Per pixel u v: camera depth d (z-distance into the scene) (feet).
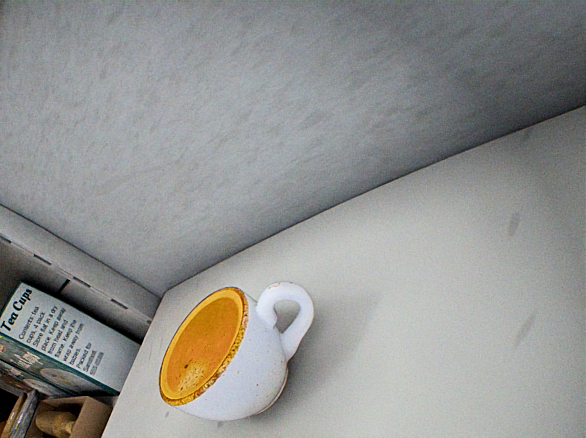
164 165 0.749
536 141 0.295
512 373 0.281
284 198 0.714
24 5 0.418
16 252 1.290
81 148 0.769
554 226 0.265
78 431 1.553
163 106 0.590
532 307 0.276
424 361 0.381
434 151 0.446
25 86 0.611
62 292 1.525
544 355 0.254
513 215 0.316
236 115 0.558
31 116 0.698
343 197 0.640
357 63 0.375
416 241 0.450
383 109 0.426
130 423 1.050
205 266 1.093
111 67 0.528
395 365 0.417
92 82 0.572
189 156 0.699
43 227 1.189
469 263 0.362
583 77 0.211
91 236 1.152
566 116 0.255
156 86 0.548
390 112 0.425
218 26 0.399
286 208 0.740
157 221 0.963
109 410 1.621
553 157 0.271
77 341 1.520
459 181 0.404
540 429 0.240
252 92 0.500
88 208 1.006
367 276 0.516
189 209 0.870
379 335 0.457
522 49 0.232
